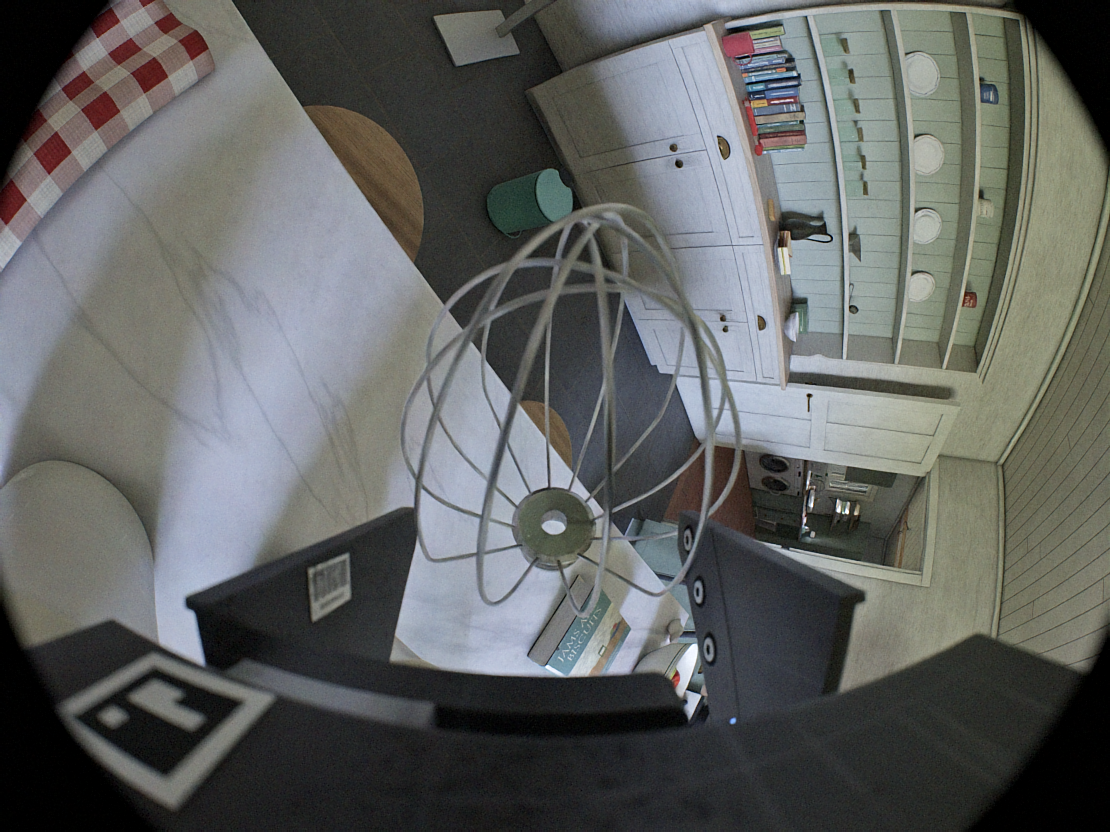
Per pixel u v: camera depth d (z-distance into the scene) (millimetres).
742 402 2842
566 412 2011
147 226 148
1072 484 971
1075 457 980
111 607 75
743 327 1975
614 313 2267
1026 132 643
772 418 2797
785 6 1003
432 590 350
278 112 196
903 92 900
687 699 1717
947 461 2241
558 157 1760
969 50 610
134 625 83
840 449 2678
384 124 1085
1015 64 542
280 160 208
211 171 173
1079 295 929
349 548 69
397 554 93
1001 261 1143
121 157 122
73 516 88
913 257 1509
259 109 185
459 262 1418
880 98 1079
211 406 198
